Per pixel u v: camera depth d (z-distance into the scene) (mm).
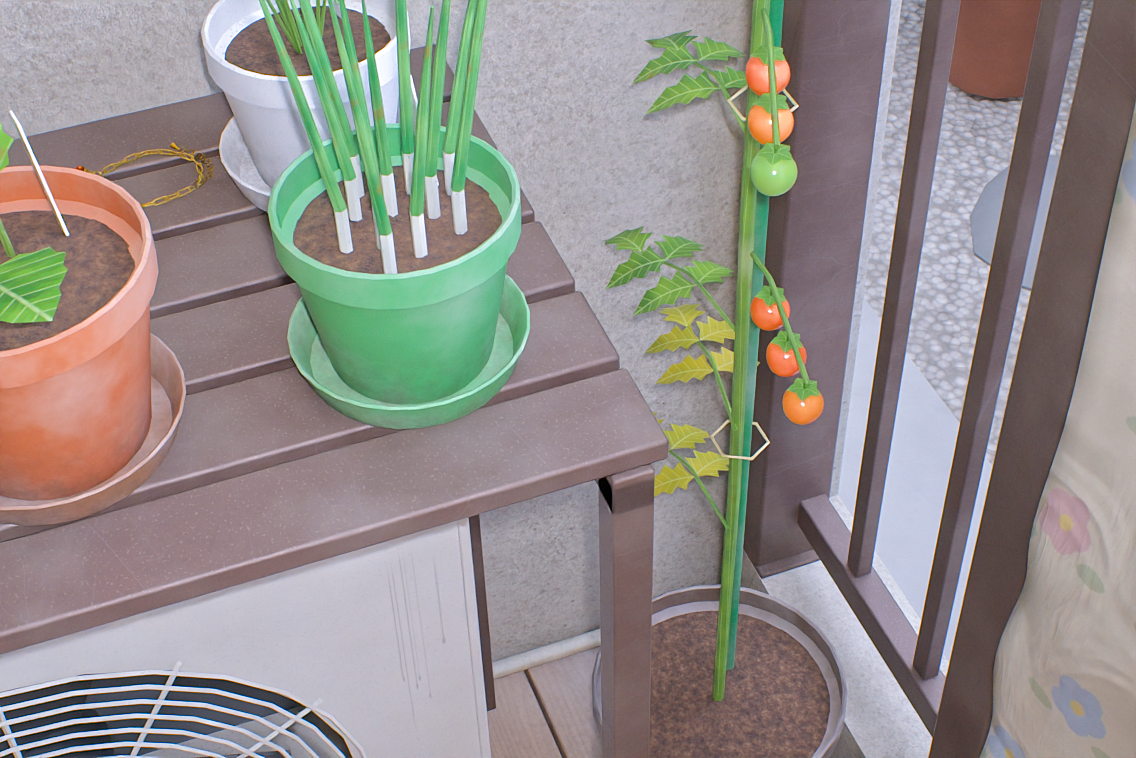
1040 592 1032
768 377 1512
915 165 1246
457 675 1173
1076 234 980
